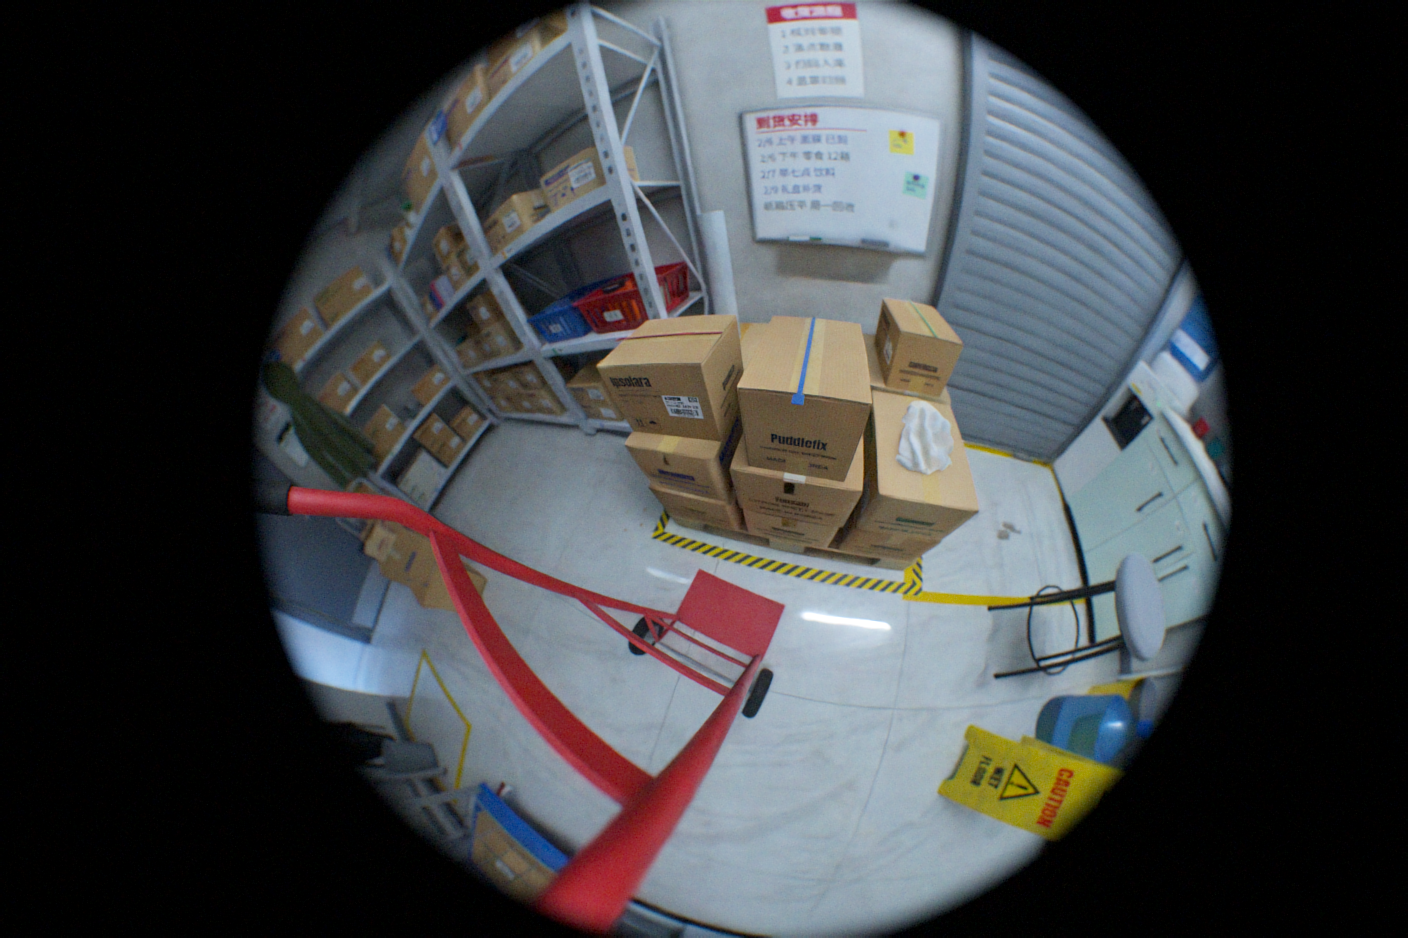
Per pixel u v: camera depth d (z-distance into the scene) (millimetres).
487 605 911
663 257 985
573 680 725
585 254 998
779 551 1010
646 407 595
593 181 407
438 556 133
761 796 445
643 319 830
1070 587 586
